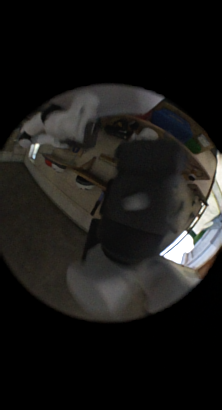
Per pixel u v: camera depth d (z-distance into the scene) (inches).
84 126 2.79
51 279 10.97
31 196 33.49
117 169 3.35
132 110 2.48
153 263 3.12
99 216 36.05
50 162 27.92
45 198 42.07
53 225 31.04
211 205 34.33
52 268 14.70
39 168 43.01
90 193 34.37
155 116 10.33
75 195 37.10
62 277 14.00
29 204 28.41
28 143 5.83
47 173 40.57
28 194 32.41
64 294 8.65
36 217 26.83
